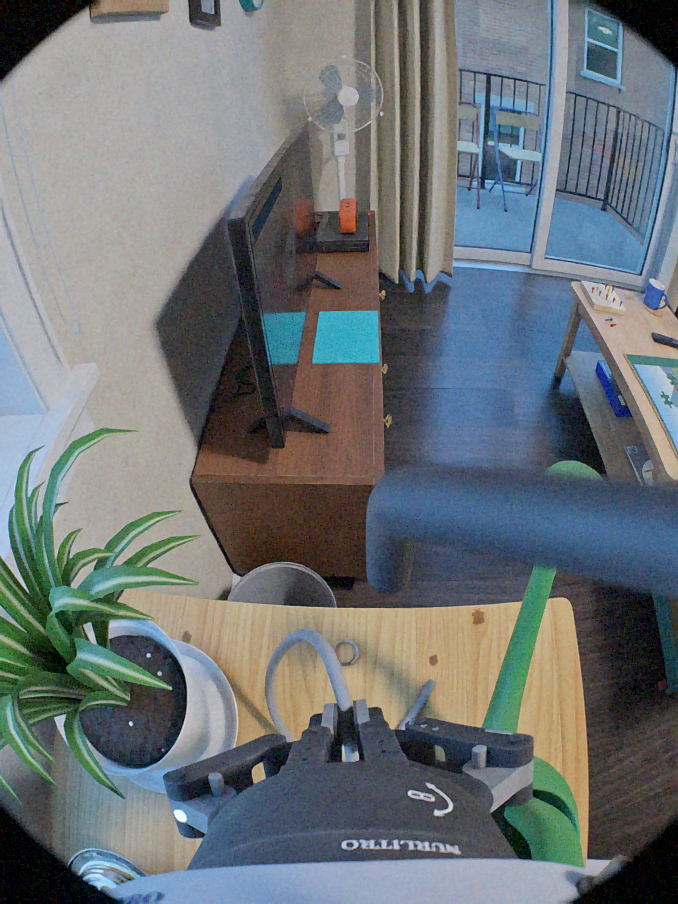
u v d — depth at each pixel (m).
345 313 1.190
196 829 0.102
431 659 0.352
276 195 0.685
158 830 0.246
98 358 0.536
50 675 0.148
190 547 0.877
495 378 1.757
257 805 0.065
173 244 0.748
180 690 0.259
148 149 0.585
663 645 0.918
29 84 0.259
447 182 1.879
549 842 0.111
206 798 0.109
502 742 0.118
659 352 1.212
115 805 0.255
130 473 0.637
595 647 1.046
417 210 1.915
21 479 0.191
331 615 0.383
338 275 1.335
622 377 1.142
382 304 2.114
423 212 2.025
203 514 0.961
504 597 1.184
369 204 2.048
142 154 0.569
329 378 1.031
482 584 1.216
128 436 0.632
